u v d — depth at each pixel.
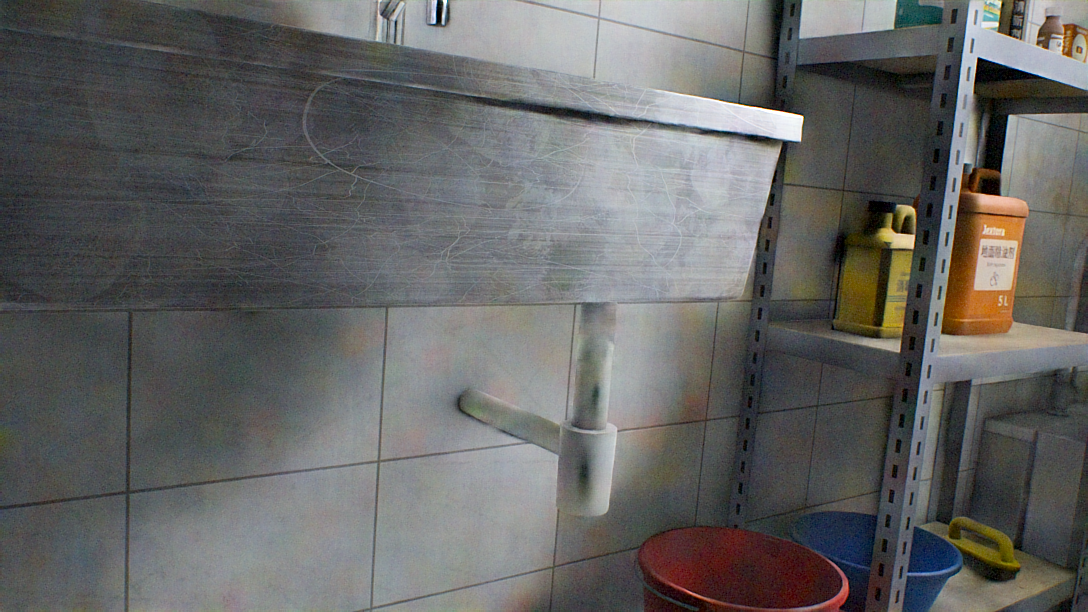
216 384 1.013
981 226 1.507
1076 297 2.121
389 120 0.659
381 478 1.157
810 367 1.652
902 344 1.301
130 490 0.975
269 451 1.062
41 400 0.910
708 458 1.524
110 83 0.546
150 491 0.988
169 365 0.980
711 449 1.525
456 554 1.245
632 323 1.374
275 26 0.591
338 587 1.144
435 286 0.718
